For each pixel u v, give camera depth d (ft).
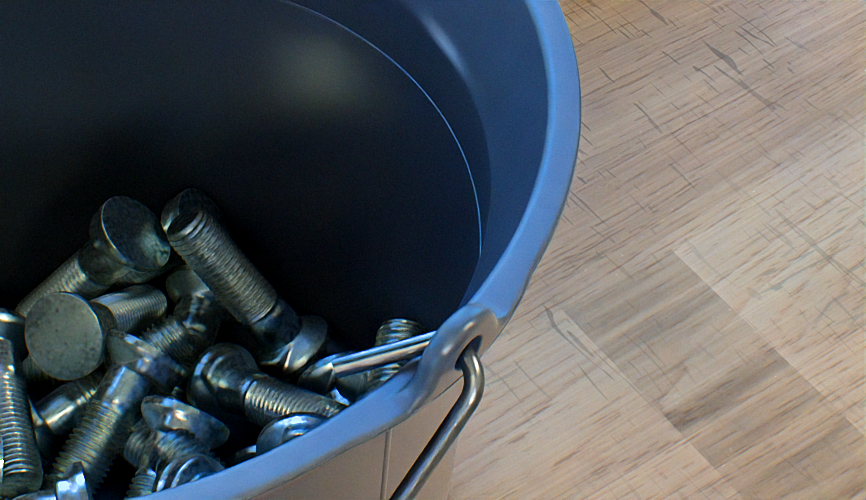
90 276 2.110
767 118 2.577
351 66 1.958
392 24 1.864
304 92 2.037
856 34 2.729
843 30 2.737
